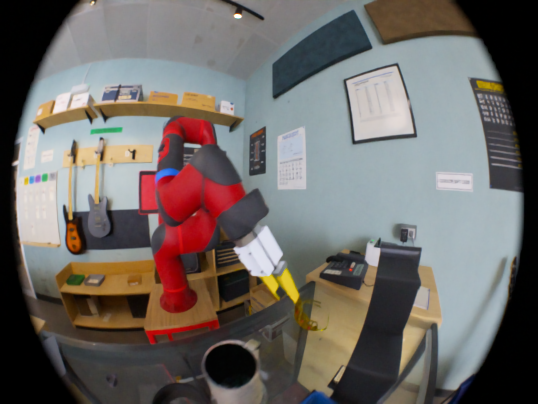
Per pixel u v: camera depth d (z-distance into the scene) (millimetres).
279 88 1295
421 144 462
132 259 1169
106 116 832
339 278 510
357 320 404
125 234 1117
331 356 467
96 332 457
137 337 766
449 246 328
